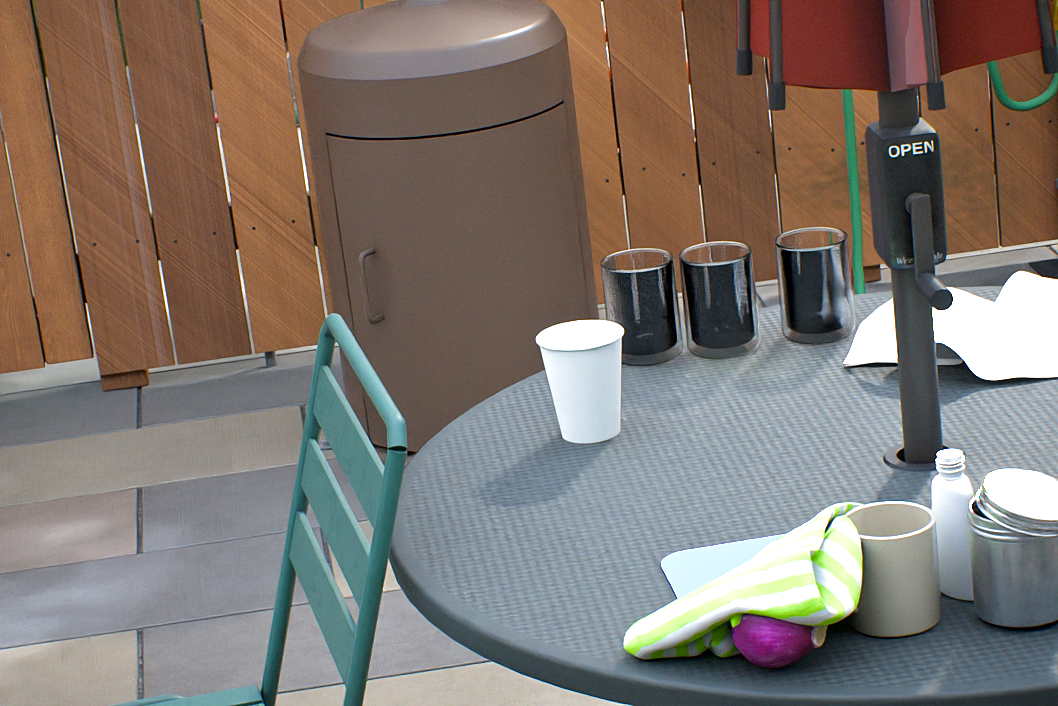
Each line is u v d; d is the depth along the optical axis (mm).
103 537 4755
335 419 2881
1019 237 5572
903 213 2677
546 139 4695
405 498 2854
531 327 4753
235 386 5411
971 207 5540
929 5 2506
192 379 5478
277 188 5356
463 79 4583
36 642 4378
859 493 2737
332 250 4810
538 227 4716
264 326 5442
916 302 2733
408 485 2887
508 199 4670
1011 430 2847
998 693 2312
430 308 4714
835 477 2782
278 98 5299
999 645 2389
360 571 2704
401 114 4602
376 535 2643
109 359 5426
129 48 5234
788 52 2590
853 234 5176
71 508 4898
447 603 2598
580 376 2909
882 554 2396
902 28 2596
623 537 2699
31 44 5233
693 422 2967
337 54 4640
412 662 4158
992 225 5558
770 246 5515
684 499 2771
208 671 4205
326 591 2841
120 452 5136
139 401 5408
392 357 4775
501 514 2787
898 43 2617
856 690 2340
